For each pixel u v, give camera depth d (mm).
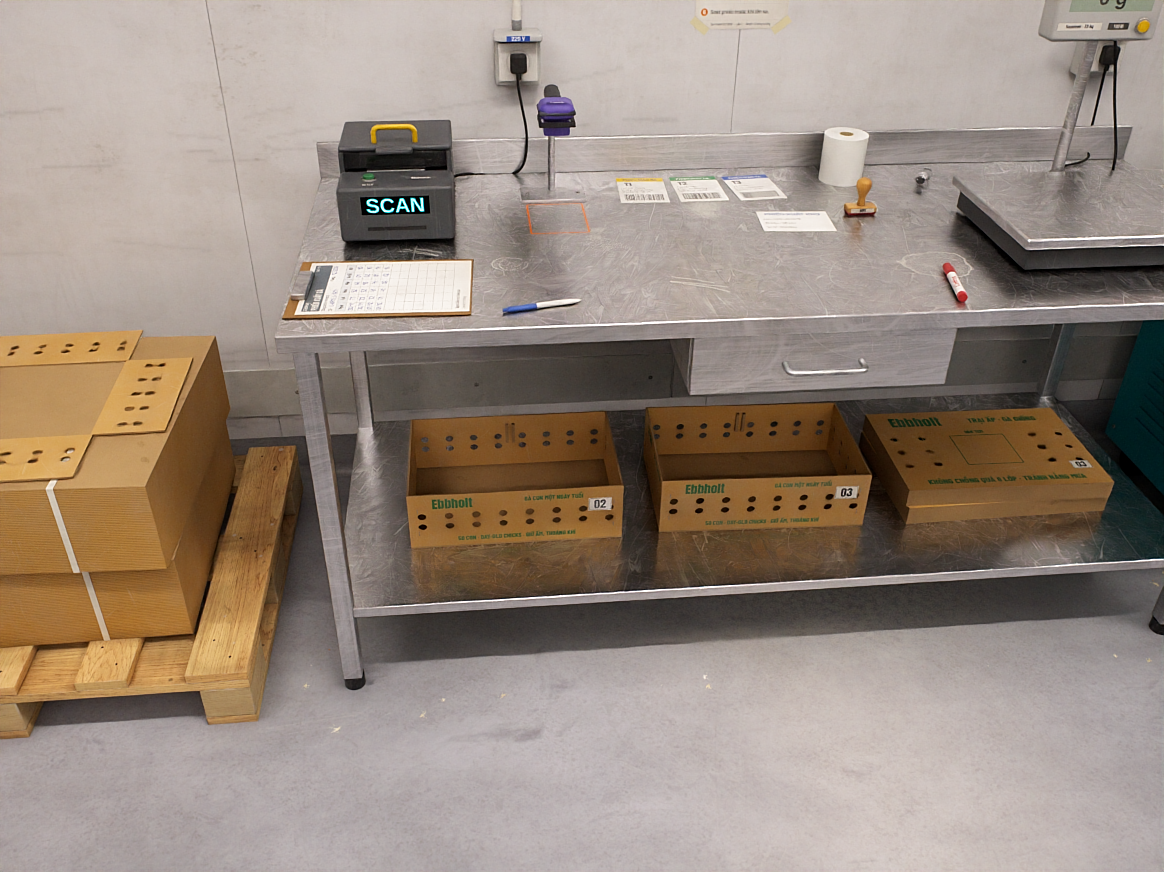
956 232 2136
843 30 2373
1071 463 2421
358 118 2371
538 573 2214
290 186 2441
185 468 2150
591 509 2268
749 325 1815
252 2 2216
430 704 2197
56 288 2519
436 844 1920
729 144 2408
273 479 2610
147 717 2160
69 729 2131
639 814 1979
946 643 2364
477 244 2058
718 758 2090
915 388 2937
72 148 2343
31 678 2083
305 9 2234
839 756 2097
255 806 1984
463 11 2268
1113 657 2333
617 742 2120
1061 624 2419
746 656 2323
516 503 2239
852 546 2300
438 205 2019
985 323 1862
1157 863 1905
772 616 2430
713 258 2015
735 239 2093
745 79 2412
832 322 1828
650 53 2358
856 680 2267
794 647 2348
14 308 2536
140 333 2382
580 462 2548
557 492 2234
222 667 2084
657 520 2353
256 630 2178
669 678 2266
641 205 2240
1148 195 2114
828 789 2031
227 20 2230
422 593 2158
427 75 2335
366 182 2012
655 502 2378
